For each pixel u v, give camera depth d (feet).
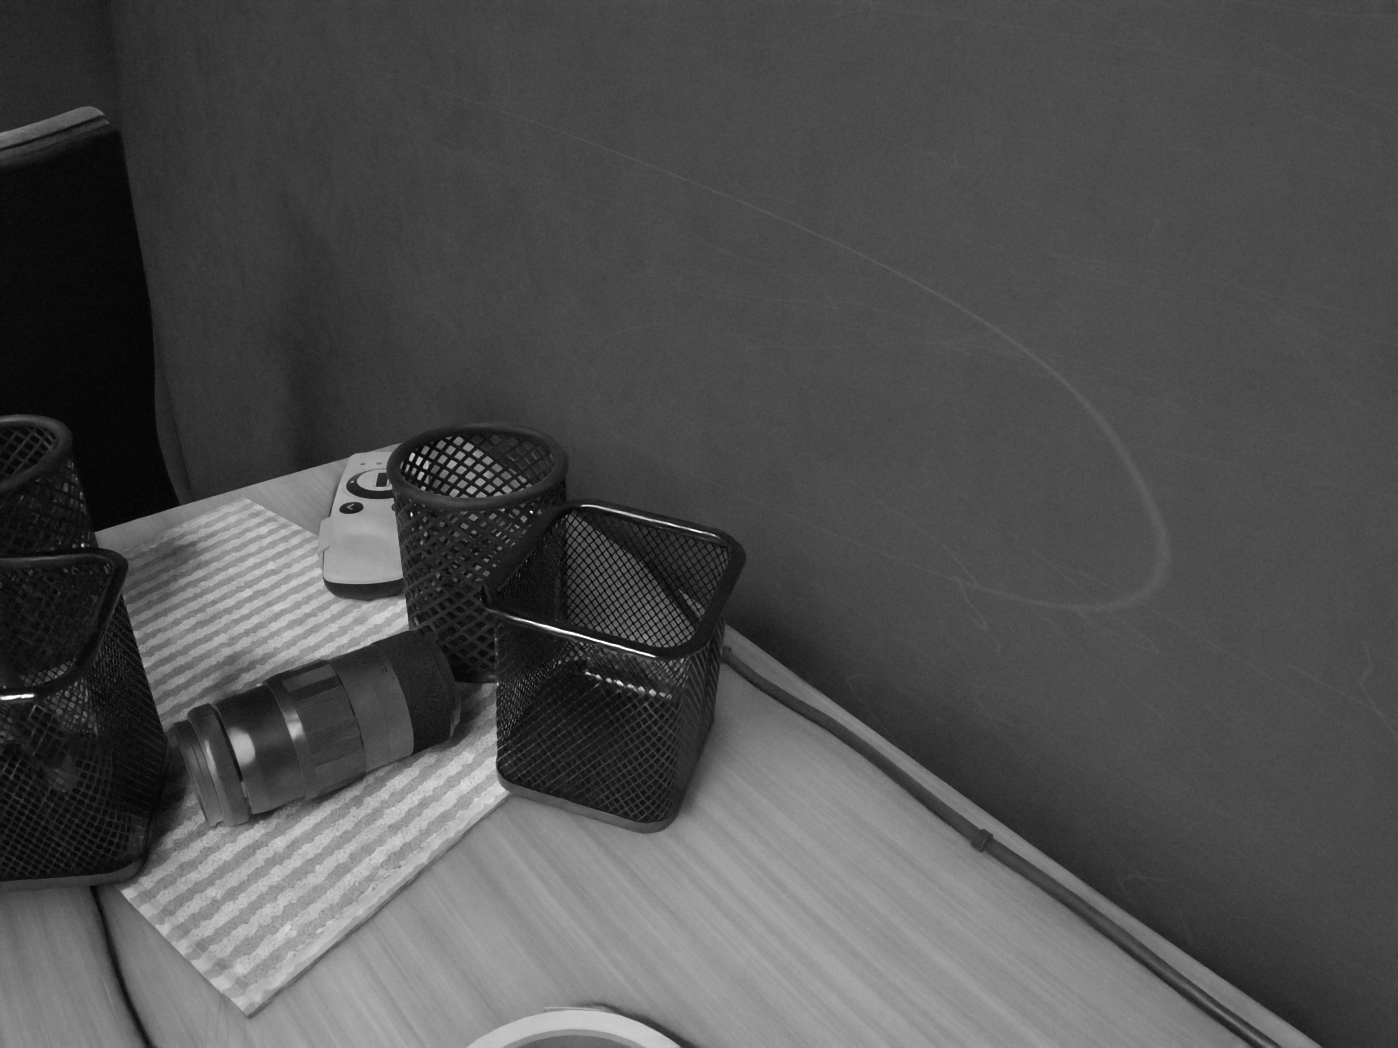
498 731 1.299
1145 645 1.155
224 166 3.146
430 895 1.200
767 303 1.458
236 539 1.833
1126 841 1.259
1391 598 0.921
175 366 4.489
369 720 1.267
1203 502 1.050
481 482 2.081
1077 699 1.253
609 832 1.297
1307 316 0.910
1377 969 1.027
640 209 1.617
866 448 1.395
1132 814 1.240
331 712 1.243
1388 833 0.980
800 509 1.540
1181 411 1.038
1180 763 1.165
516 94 1.785
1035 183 1.085
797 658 1.661
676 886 1.230
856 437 1.403
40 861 1.169
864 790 1.384
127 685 1.195
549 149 1.759
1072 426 1.142
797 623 1.633
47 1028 0.996
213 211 3.370
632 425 1.825
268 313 3.228
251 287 3.284
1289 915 1.100
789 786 1.383
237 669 1.523
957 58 1.109
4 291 1.990
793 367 1.457
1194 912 1.206
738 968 1.137
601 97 1.606
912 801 1.371
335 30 2.261
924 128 1.170
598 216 1.709
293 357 3.168
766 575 1.656
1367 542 0.926
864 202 1.270
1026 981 1.136
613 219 1.680
